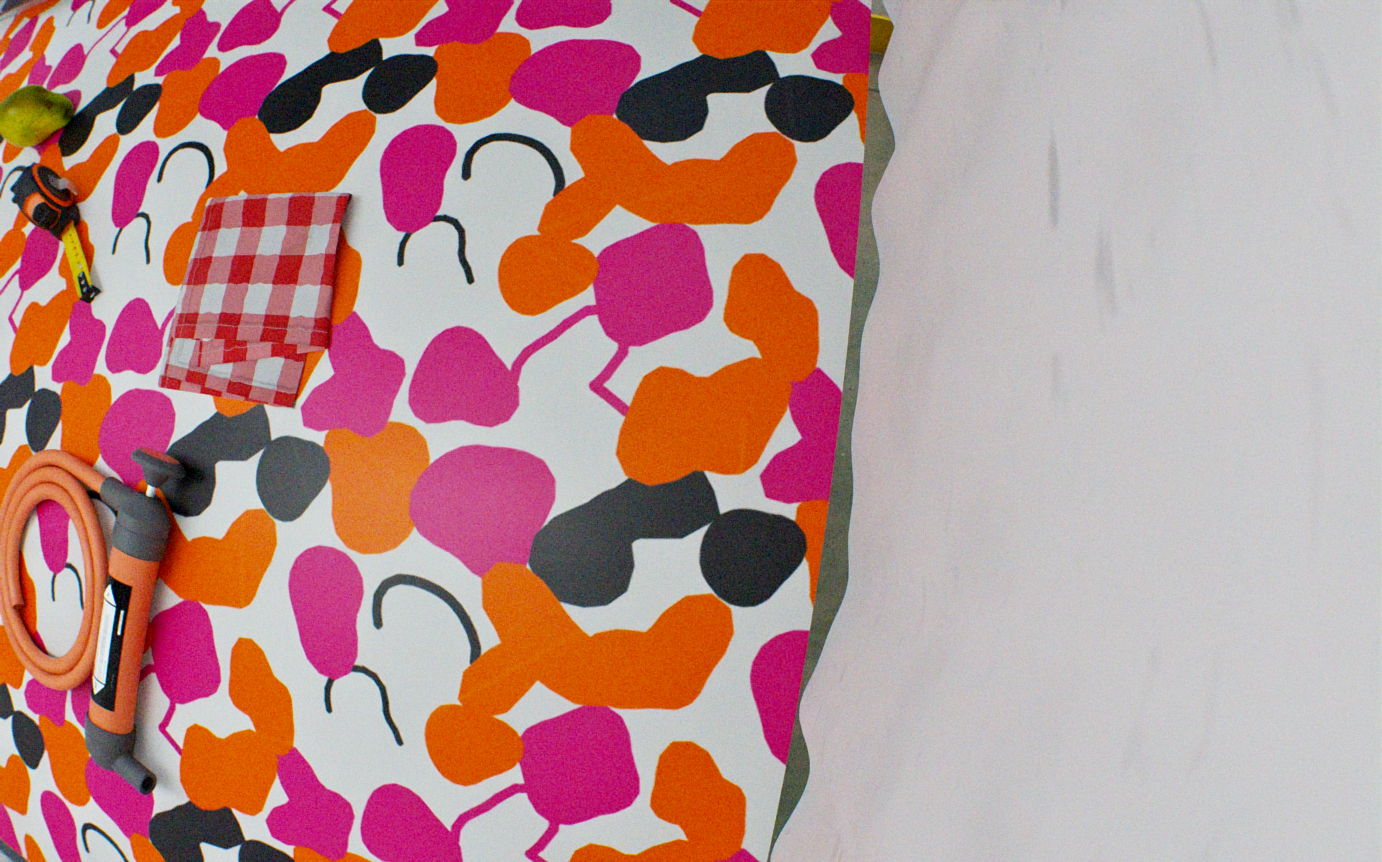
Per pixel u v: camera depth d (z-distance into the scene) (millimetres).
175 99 462
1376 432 56
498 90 449
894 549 297
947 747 179
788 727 393
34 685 399
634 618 403
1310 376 70
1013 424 179
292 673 401
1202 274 94
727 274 428
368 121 449
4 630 405
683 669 399
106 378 430
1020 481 172
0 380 435
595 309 427
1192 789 81
